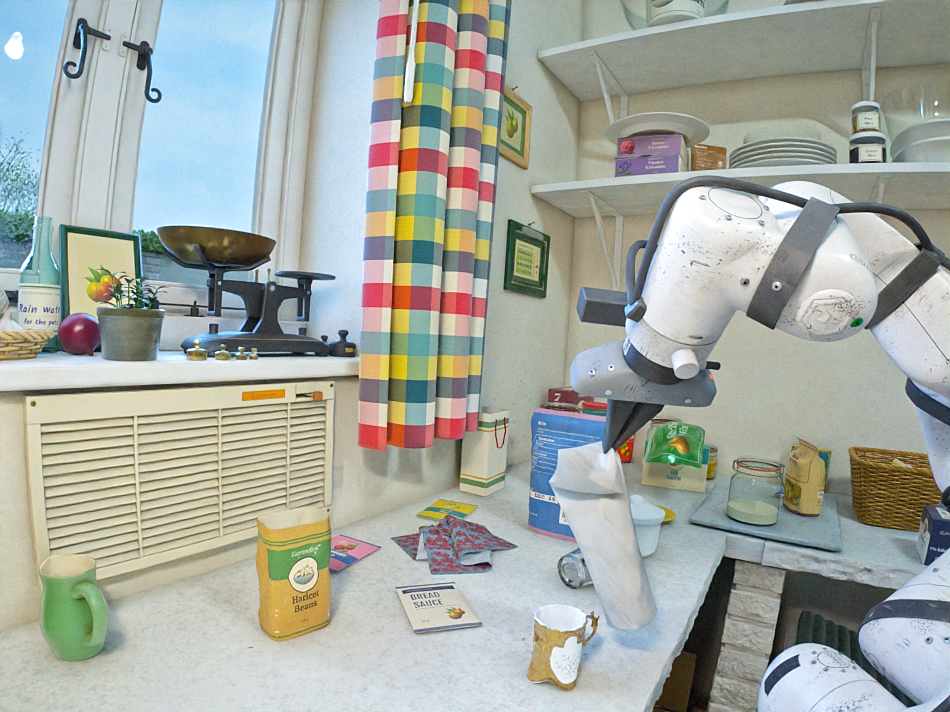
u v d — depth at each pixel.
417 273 0.899
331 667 0.547
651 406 0.485
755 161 1.173
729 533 1.032
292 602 0.589
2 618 0.496
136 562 0.627
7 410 0.507
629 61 1.434
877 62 1.206
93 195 0.755
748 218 0.322
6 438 0.506
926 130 0.948
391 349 0.923
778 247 0.314
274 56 1.033
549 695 0.523
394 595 0.728
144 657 0.510
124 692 0.447
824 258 0.307
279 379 0.839
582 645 0.547
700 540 0.990
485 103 1.058
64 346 0.636
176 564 0.699
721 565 1.518
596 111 1.721
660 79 1.521
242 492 0.772
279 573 0.579
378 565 0.822
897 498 1.020
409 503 1.144
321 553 0.616
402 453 1.114
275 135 1.053
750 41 1.237
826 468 1.288
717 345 1.527
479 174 1.069
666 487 1.366
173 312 0.911
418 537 0.949
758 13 1.120
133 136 0.808
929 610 0.364
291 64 1.061
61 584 0.465
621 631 0.657
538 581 0.800
